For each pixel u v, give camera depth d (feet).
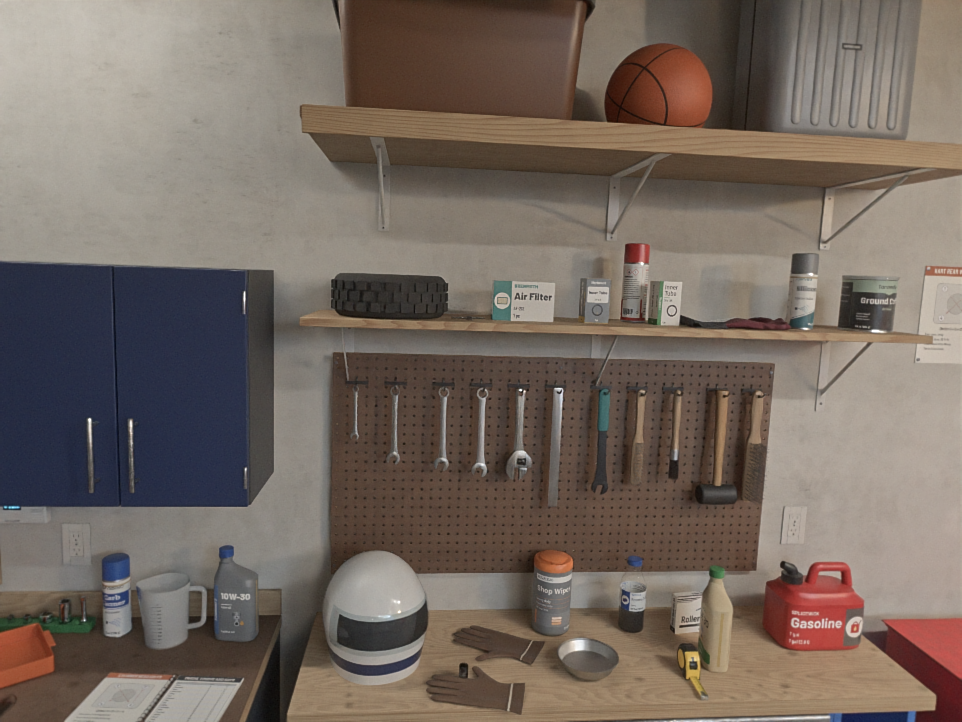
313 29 5.516
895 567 6.660
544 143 4.419
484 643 5.656
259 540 6.006
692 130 4.503
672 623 6.018
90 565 5.889
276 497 5.972
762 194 6.055
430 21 4.410
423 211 5.784
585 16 4.583
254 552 6.016
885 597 6.691
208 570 5.996
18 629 5.441
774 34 5.068
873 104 5.134
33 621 5.669
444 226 5.818
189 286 4.788
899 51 5.102
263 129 5.575
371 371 5.832
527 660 5.434
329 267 5.767
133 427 4.785
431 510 6.041
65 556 5.843
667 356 6.159
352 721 4.769
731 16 5.830
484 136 4.376
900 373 6.404
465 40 4.457
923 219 6.233
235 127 5.552
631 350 6.119
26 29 5.311
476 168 5.741
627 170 5.470
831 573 6.600
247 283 4.862
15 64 5.335
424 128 4.334
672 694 5.104
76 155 5.462
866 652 5.792
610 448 6.131
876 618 6.711
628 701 5.000
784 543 6.493
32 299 4.697
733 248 6.092
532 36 4.499
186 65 5.457
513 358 5.939
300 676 5.158
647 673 5.364
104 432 4.858
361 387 5.841
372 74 4.436
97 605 5.879
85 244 5.553
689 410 6.159
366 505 5.977
